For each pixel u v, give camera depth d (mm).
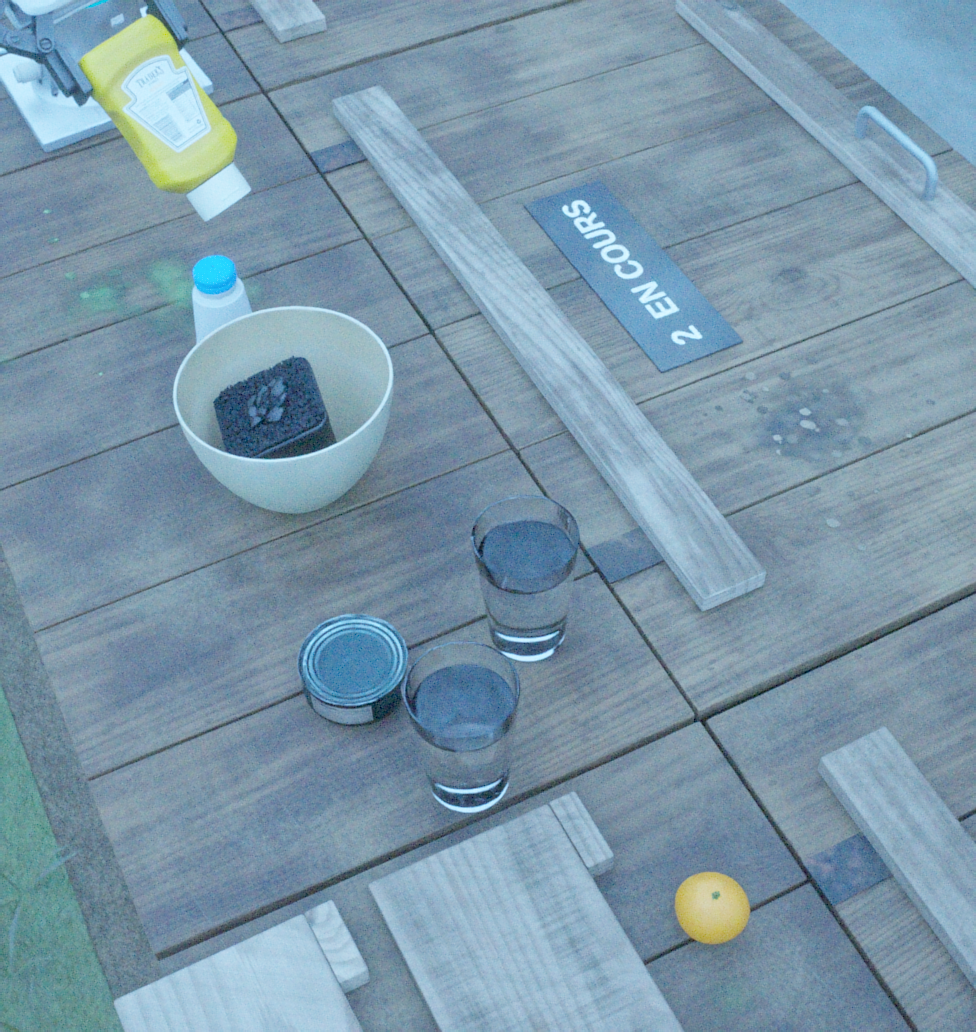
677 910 1037
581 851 1076
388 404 1245
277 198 1605
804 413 1374
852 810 1102
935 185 1527
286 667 1215
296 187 1616
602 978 1013
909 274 1495
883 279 1491
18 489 1350
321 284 1513
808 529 1289
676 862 1092
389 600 1255
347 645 1191
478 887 1061
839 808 1115
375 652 1185
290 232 1567
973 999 1013
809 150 1630
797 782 1131
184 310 1496
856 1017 1010
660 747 1155
